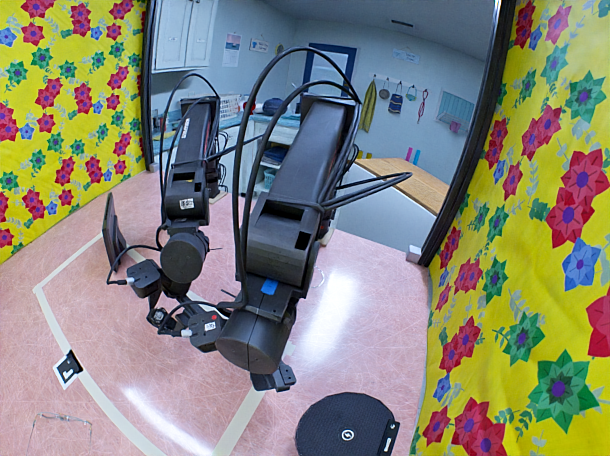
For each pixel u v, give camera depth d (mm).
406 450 239
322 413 260
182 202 303
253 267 203
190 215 321
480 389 193
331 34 2801
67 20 243
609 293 72
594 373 58
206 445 215
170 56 1126
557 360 101
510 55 283
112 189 744
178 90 1652
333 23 2679
